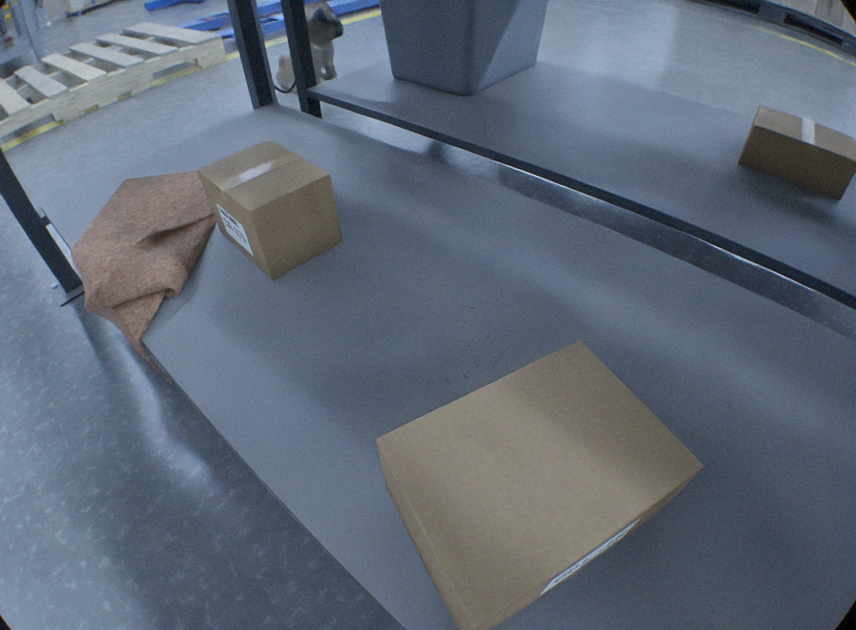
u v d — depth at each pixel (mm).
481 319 537
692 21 2562
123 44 2056
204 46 1951
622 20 2484
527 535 279
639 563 342
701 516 364
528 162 807
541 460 315
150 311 550
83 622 468
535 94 1048
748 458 398
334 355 504
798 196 724
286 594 505
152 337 530
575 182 764
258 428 441
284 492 394
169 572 519
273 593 506
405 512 329
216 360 503
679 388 458
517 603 268
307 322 541
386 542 363
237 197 541
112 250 655
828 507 356
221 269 617
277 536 554
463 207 709
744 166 797
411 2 965
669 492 294
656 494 293
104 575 512
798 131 737
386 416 447
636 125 920
